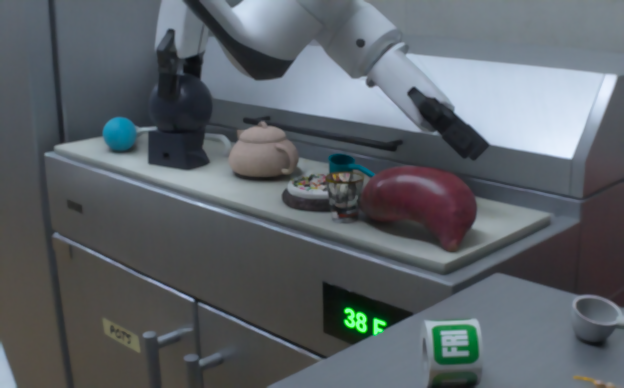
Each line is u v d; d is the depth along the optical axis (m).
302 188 1.044
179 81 1.242
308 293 0.995
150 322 1.299
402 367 0.642
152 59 1.676
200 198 1.145
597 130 1.013
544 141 1.053
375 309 0.914
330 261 0.954
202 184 1.173
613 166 1.068
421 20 1.837
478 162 1.125
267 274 1.047
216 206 1.113
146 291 1.287
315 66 1.404
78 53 1.552
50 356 1.691
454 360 0.582
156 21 1.665
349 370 0.640
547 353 0.653
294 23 0.950
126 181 1.262
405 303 0.880
